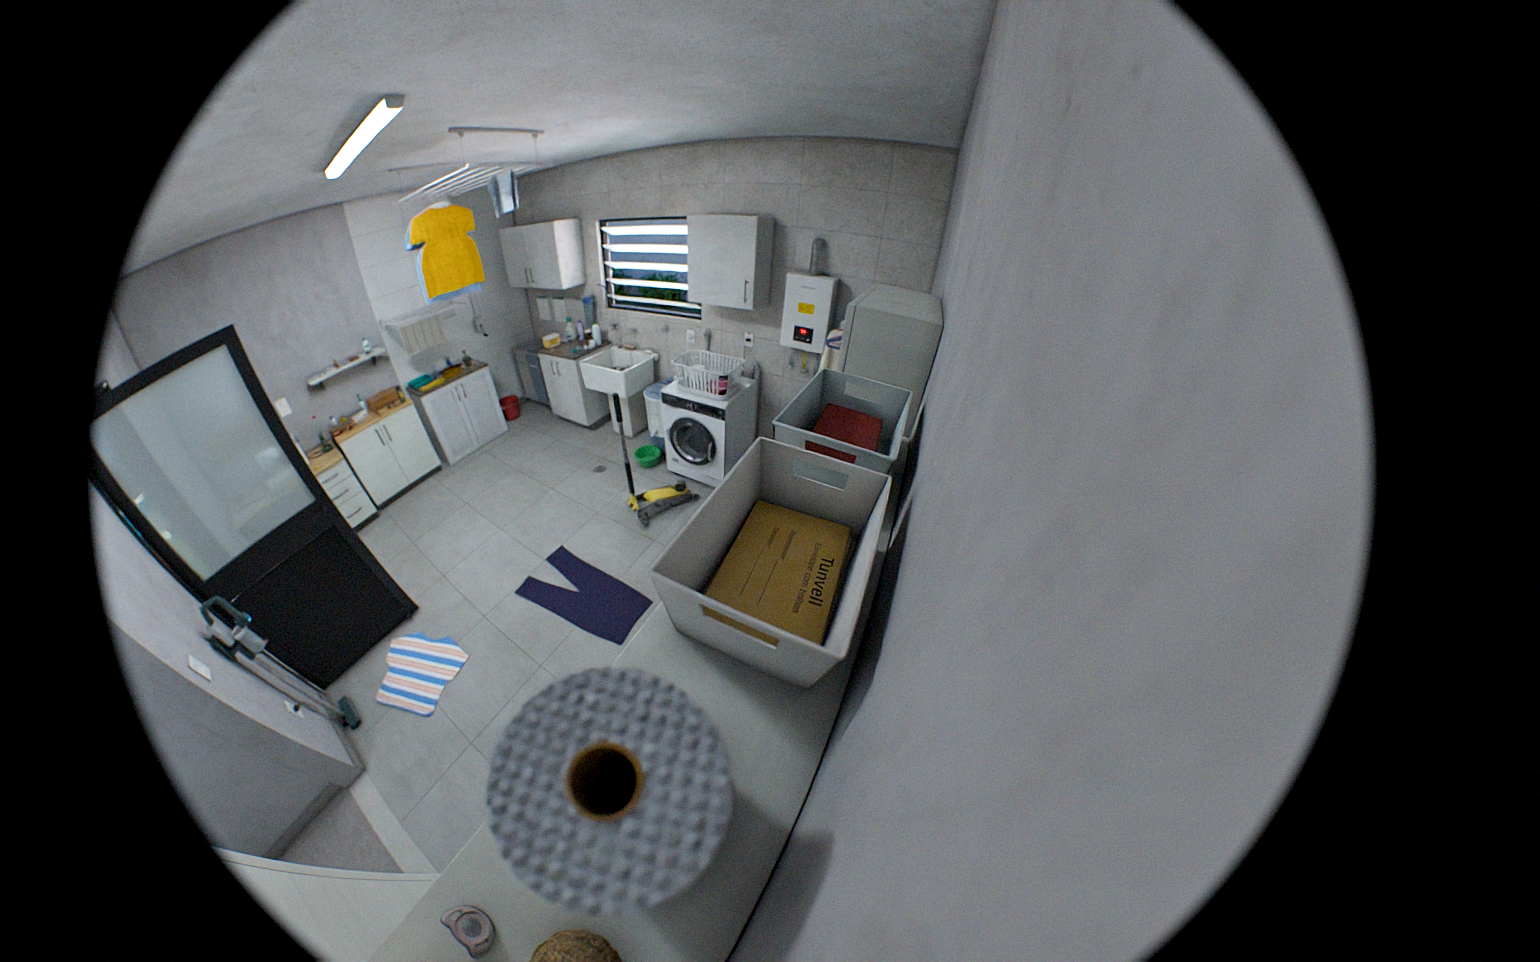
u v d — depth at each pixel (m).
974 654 0.121
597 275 3.349
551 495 3.113
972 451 0.233
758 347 3.012
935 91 0.915
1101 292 0.091
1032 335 0.159
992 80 0.416
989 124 0.428
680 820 0.144
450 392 3.167
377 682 1.621
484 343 3.710
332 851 0.820
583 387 3.617
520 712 0.180
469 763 1.404
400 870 0.889
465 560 2.472
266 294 1.606
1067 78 0.109
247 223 1.222
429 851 1.008
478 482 3.206
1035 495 0.118
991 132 0.399
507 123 1.327
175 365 0.618
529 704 0.185
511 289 3.764
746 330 2.975
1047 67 0.138
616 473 3.391
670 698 0.198
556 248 2.993
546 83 0.950
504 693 1.747
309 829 0.847
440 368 3.324
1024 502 0.126
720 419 2.787
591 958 0.140
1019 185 0.219
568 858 0.123
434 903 0.165
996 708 0.088
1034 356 0.151
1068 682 0.063
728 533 0.520
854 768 0.202
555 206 3.089
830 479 0.607
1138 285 0.069
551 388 3.830
